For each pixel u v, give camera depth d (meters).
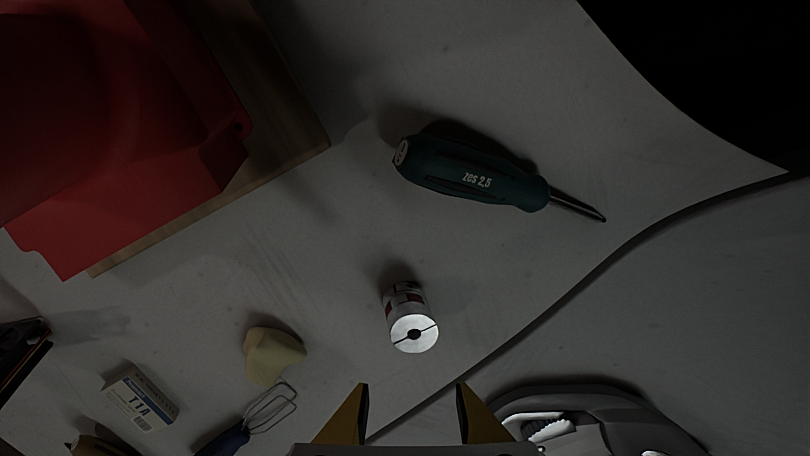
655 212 0.264
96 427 0.398
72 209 0.214
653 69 0.410
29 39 0.141
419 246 0.293
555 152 0.259
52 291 0.344
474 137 0.263
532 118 0.254
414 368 0.330
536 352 0.314
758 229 0.264
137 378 0.355
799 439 0.313
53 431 0.411
